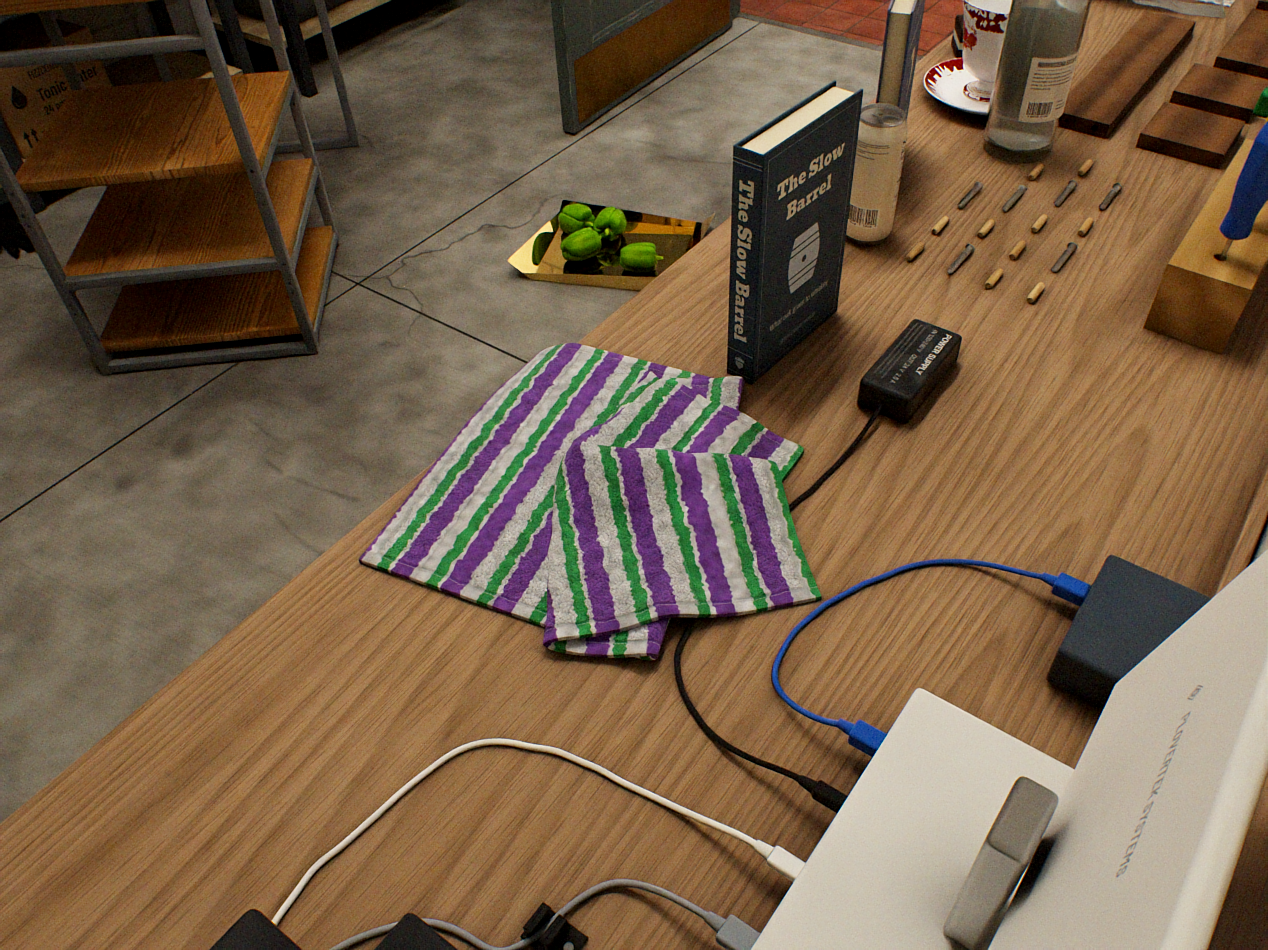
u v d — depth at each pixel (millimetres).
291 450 2114
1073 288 974
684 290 994
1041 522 768
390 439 2126
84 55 1806
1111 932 322
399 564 756
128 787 640
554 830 611
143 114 2183
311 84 3275
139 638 1787
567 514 769
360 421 2169
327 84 3359
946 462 816
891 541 760
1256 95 1205
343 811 624
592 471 776
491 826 614
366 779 639
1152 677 469
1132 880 334
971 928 488
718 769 635
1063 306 955
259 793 634
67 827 622
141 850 610
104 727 1661
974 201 1090
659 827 610
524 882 589
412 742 656
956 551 751
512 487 808
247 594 1848
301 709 676
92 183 2007
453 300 2466
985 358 905
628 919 572
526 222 2703
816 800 598
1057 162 1143
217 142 2076
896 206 1088
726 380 875
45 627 1811
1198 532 755
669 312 970
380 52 3525
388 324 2408
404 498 810
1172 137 1139
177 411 2215
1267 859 462
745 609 715
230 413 2204
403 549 766
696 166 2878
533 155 2959
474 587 738
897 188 995
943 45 1373
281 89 2241
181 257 2179
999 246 1029
